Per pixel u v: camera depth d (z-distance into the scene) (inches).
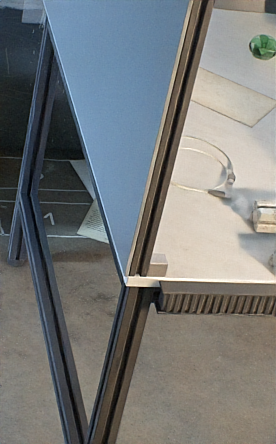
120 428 102.98
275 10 109.43
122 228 74.49
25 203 111.96
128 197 73.44
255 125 92.12
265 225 80.08
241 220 81.13
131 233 72.42
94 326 113.22
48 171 133.12
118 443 101.50
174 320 116.22
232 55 101.13
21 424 101.14
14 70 130.26
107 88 79.70
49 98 107.92
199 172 85.06
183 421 105.15
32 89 132.11
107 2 80.72
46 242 107.68
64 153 136.75
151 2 70.35
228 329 116.68
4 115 133.28
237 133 90.59
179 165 85.31
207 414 106.45
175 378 109.48
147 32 70.91
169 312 74.40
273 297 75.51
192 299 74.15
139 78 72.17
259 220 80.06
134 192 72.17
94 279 119.02
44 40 104.94
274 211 79.82
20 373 106.13
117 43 77.65
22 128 134.76
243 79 97.95
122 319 76.16
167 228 78.70
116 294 117.76
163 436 103.19
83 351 110.07
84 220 126.70
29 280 116.94
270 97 96.31
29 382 105.42
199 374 110.55
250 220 81.34
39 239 108.46
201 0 63.88
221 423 105.86
